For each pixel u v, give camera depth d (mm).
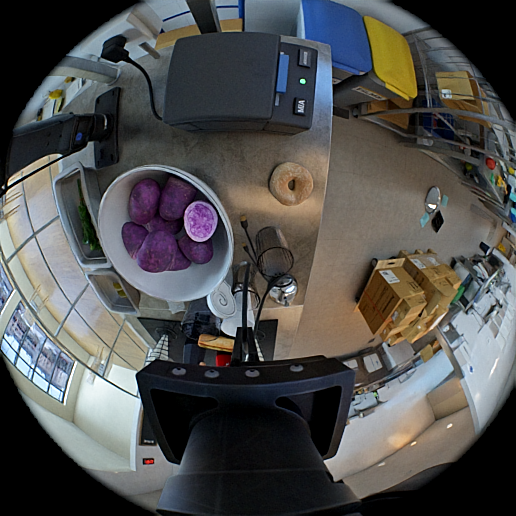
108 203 177
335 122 922
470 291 1481
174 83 110
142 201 186
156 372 52
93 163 221
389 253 1640
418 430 1275
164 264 231
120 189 181
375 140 986
